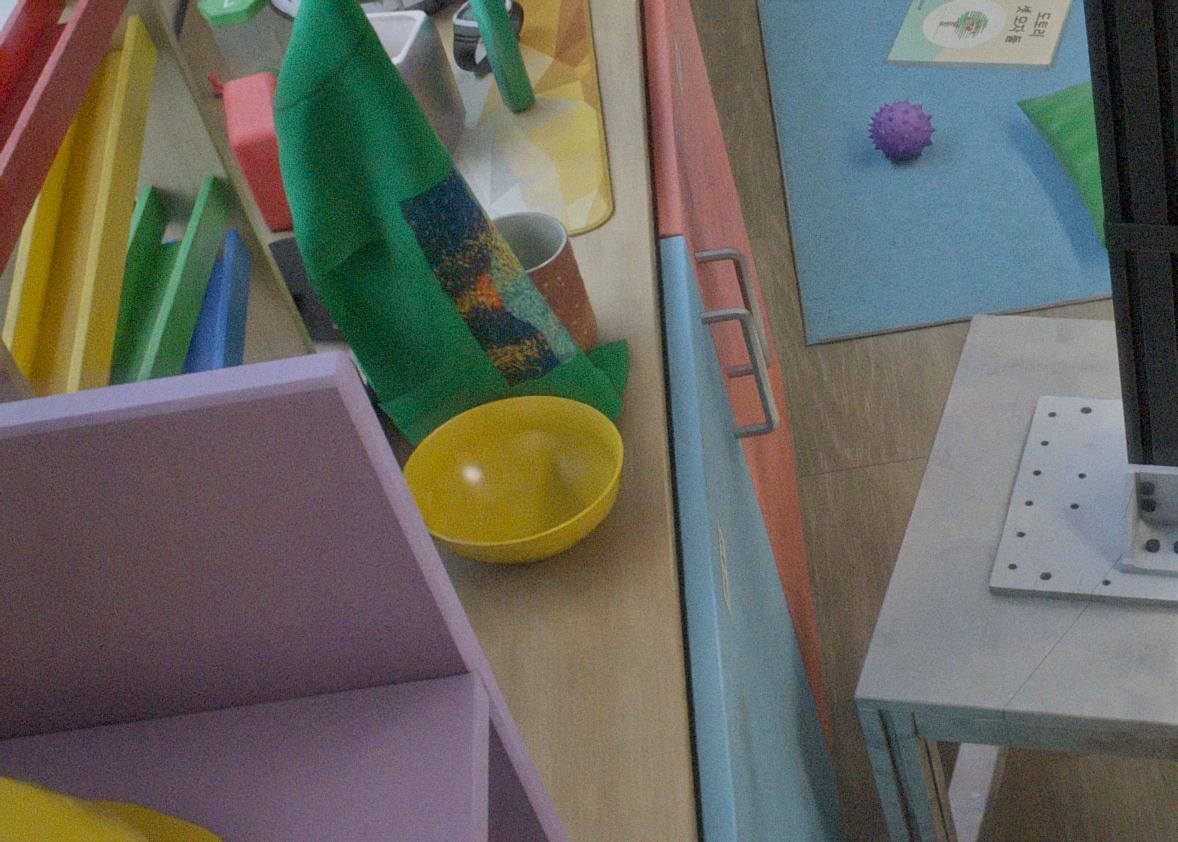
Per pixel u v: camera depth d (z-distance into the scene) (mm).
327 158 1217
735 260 1619
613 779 1159
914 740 1615
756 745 1344
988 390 1826
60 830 652
